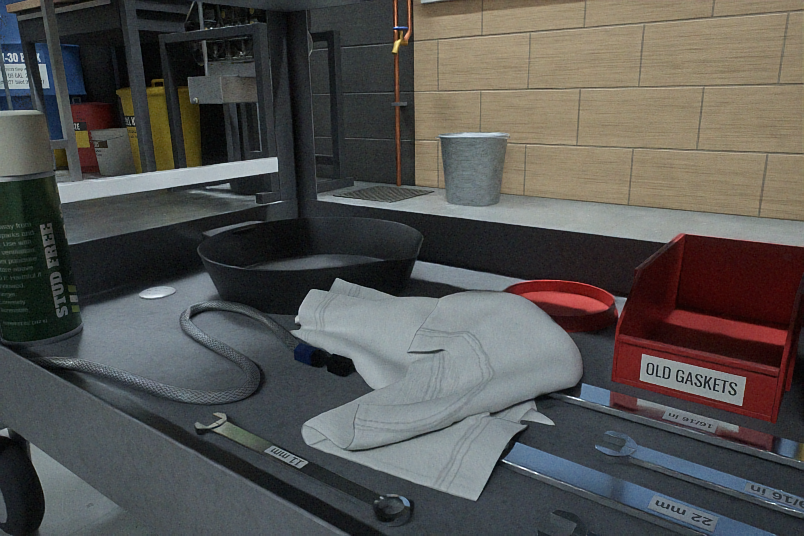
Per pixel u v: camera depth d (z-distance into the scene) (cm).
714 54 188.9
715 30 187.2
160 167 305.2
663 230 177.7
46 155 51.2
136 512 31.2
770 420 38.7
